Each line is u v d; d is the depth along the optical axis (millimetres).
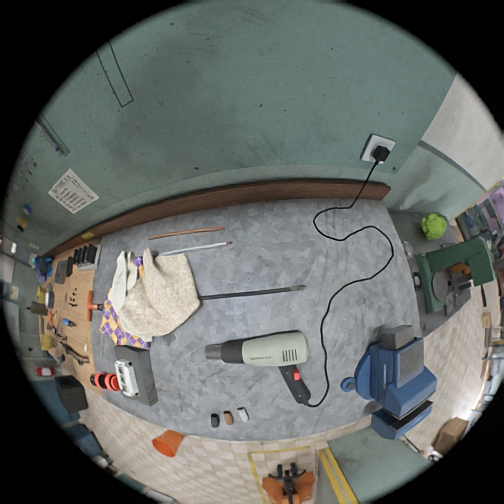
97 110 84
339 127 237
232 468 564
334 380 288
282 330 339
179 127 205
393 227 432
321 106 195
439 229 424
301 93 172
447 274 457
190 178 361
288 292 370
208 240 421
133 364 255
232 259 401
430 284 412
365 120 207
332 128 241
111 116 115
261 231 427
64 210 235
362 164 333
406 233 536
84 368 242
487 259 146
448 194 406
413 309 334
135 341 300
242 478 484
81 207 272
